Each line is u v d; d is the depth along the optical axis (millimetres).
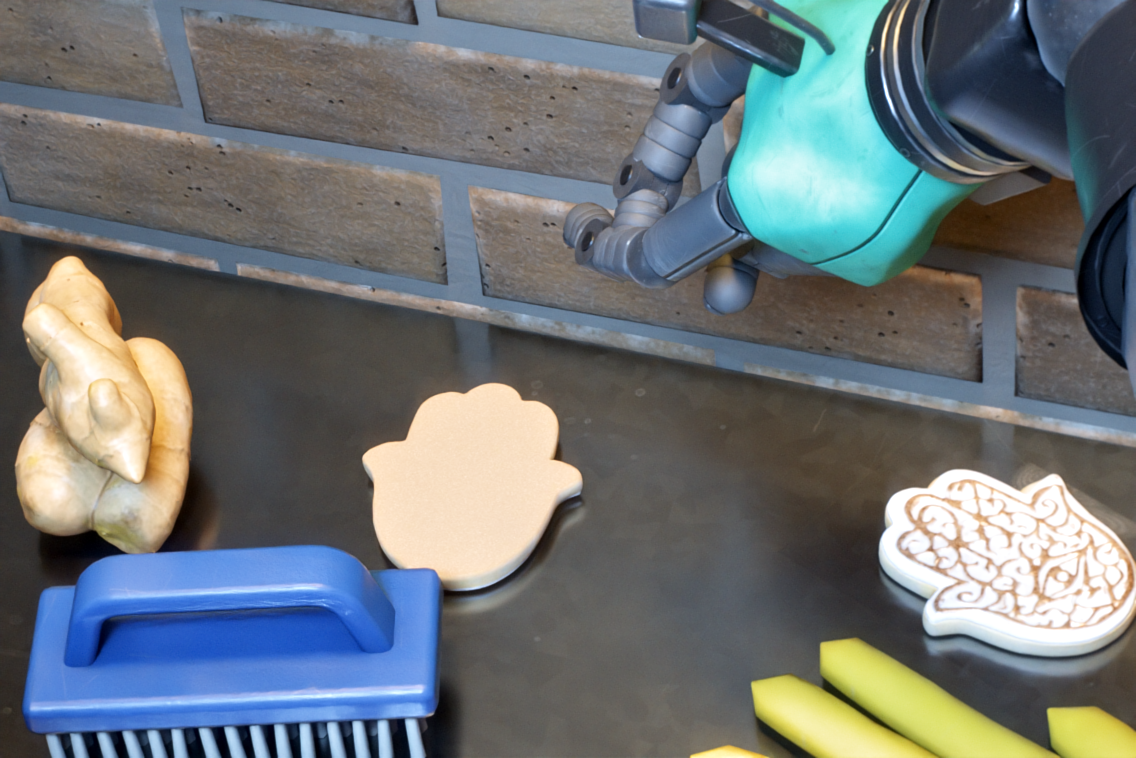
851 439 1157
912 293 1130
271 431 1200
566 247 1185
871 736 1037
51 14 1208
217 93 1201
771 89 893
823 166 881
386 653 1060
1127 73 732
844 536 1123
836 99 871
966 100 819
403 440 1187
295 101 1187
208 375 1226
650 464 1161
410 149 1182
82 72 1225
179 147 1233
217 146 1224
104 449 1106
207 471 1189
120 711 1061
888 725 1053
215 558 1054
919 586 1095
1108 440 1144
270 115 1198
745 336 1180
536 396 1194
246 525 1166
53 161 1269
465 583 1123
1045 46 790
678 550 1129
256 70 1184
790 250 902
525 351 1213
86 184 1271
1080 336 1113
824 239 888
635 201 970
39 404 1227
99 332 1139
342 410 1203
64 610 1093
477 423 1174
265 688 1056
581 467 1165
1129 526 1109
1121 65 735
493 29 1124
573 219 1001
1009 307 1121
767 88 895
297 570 1045
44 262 1287
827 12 887
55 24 1211
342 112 1182
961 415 1158
